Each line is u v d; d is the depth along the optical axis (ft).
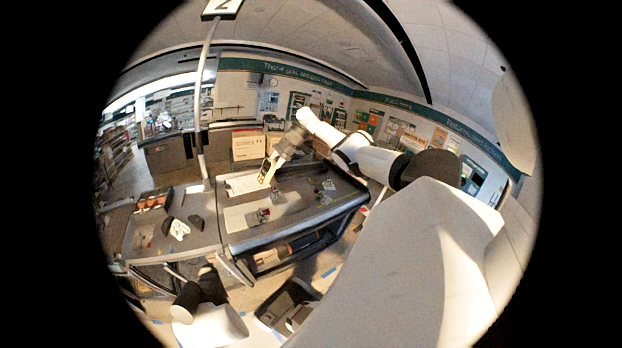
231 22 2.051
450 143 8.647
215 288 0.462
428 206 0.195
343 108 18.116
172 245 0.962
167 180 4.887
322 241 4.483
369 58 6.555
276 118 12.403
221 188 2.388
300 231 2.153
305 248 4.092
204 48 0.704
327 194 3.095
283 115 13.658
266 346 1.202
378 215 0.304
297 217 2.292
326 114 17.040
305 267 3.882
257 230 1.842
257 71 8.811
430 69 4.030
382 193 4.872
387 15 1.266
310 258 4.231
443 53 1.882
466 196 0.219
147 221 0.876
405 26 1.720
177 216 1.393
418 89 8.248
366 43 4.634
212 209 1.866
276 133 4.177
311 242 4.092
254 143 3.424
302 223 2.124
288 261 3.944
